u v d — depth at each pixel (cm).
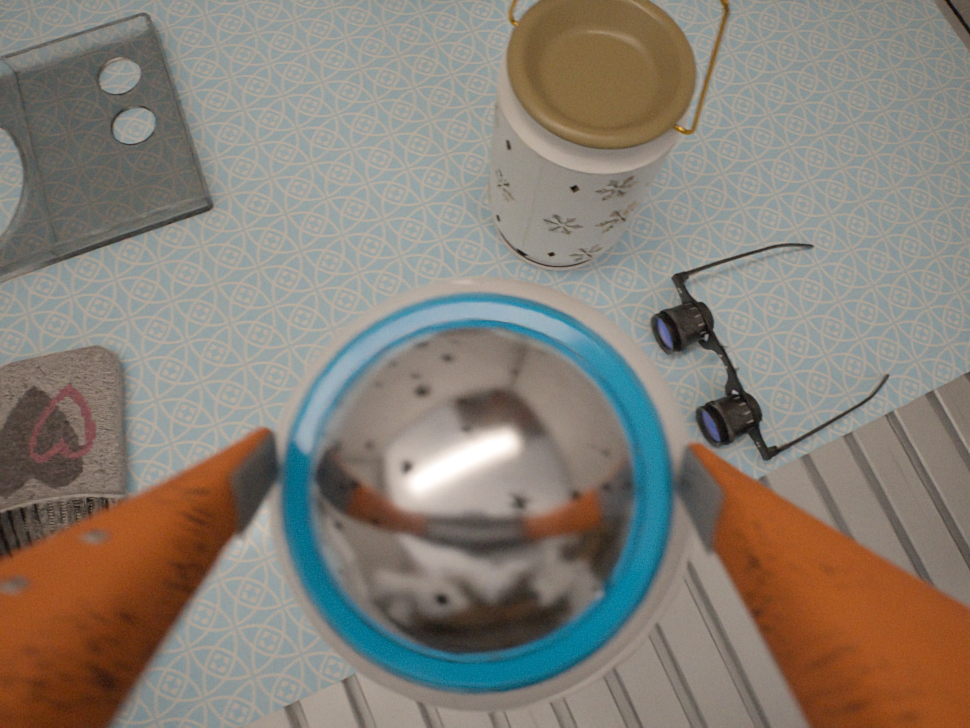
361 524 11.8
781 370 46.6
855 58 53.5
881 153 51.4
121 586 8.3
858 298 48.3
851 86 52.8
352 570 12.2
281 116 49.0
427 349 13.0
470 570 11.3
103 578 8.2
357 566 12.1
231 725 39.2
